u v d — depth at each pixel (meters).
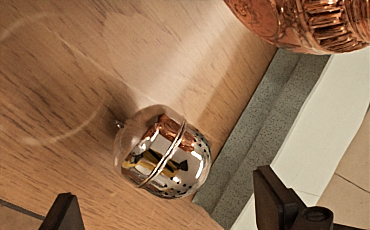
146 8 0.210
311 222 0.114
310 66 0.289
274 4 0.145
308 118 0.295
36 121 0.193
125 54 0.214
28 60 0.176
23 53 0.172
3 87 0.172
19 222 1.085
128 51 0.214
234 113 0.309
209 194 0.313
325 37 0.152
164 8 0.218
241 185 0.296
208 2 0.239
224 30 0.260
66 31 0.183
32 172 0.203
